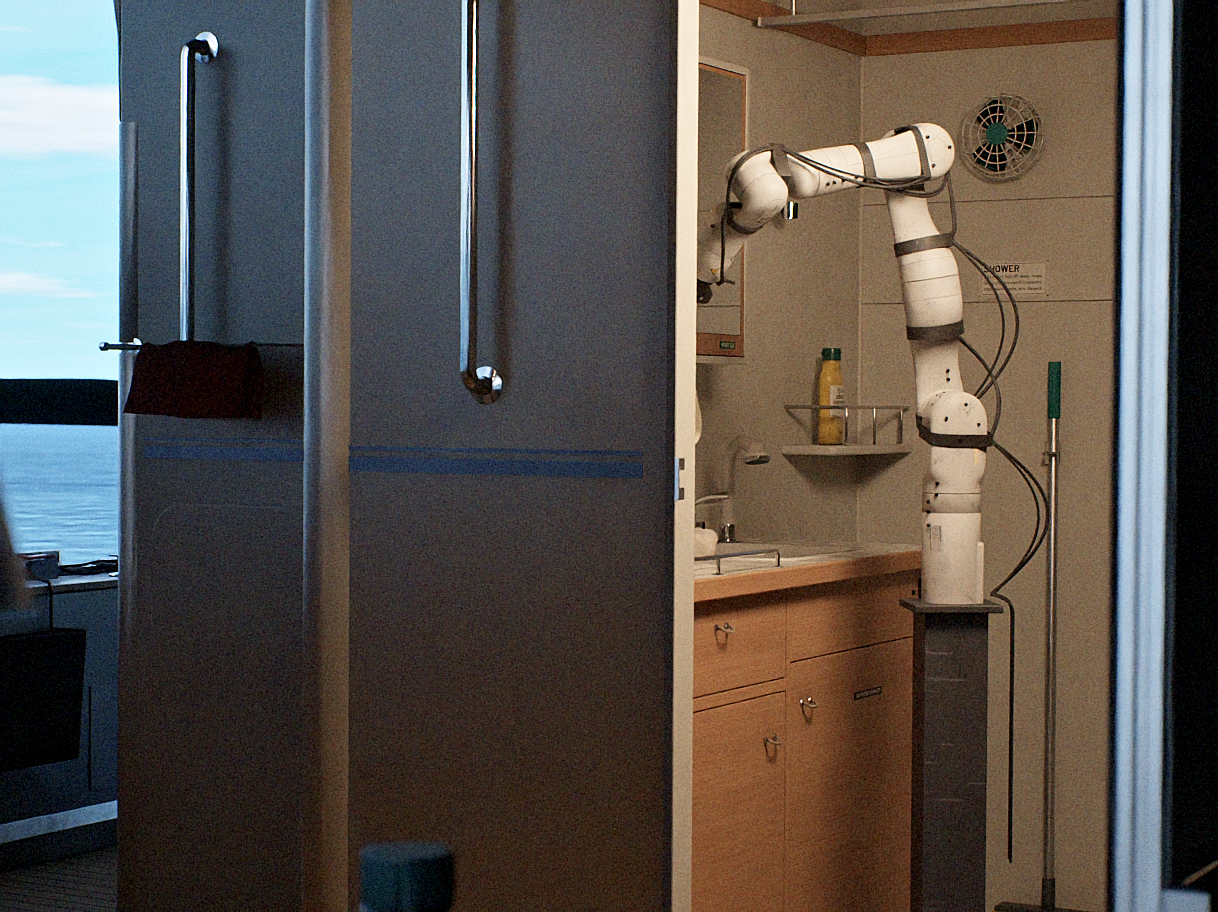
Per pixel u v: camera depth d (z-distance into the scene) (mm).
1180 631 1623
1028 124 5040
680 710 3359
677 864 3360
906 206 3735
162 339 4284
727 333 4439
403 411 3559
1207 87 1657
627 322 3368
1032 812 5138
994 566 5171
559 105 3416
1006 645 5160
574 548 3417
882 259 5286
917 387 3767
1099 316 5045
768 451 4920
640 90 3351
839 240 5213
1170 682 1500
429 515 3539
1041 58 5098
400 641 3569
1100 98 5036
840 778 4120
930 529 3717
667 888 3349
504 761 3482
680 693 3358
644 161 3350
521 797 3469
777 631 3887
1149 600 1487
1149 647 1487
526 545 3457
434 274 3527
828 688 4069
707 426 4677
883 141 3640
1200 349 1654
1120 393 1494
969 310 5188
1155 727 1486
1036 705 5130
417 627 3553
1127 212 1489
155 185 4285
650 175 3346
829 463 5189
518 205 3453
